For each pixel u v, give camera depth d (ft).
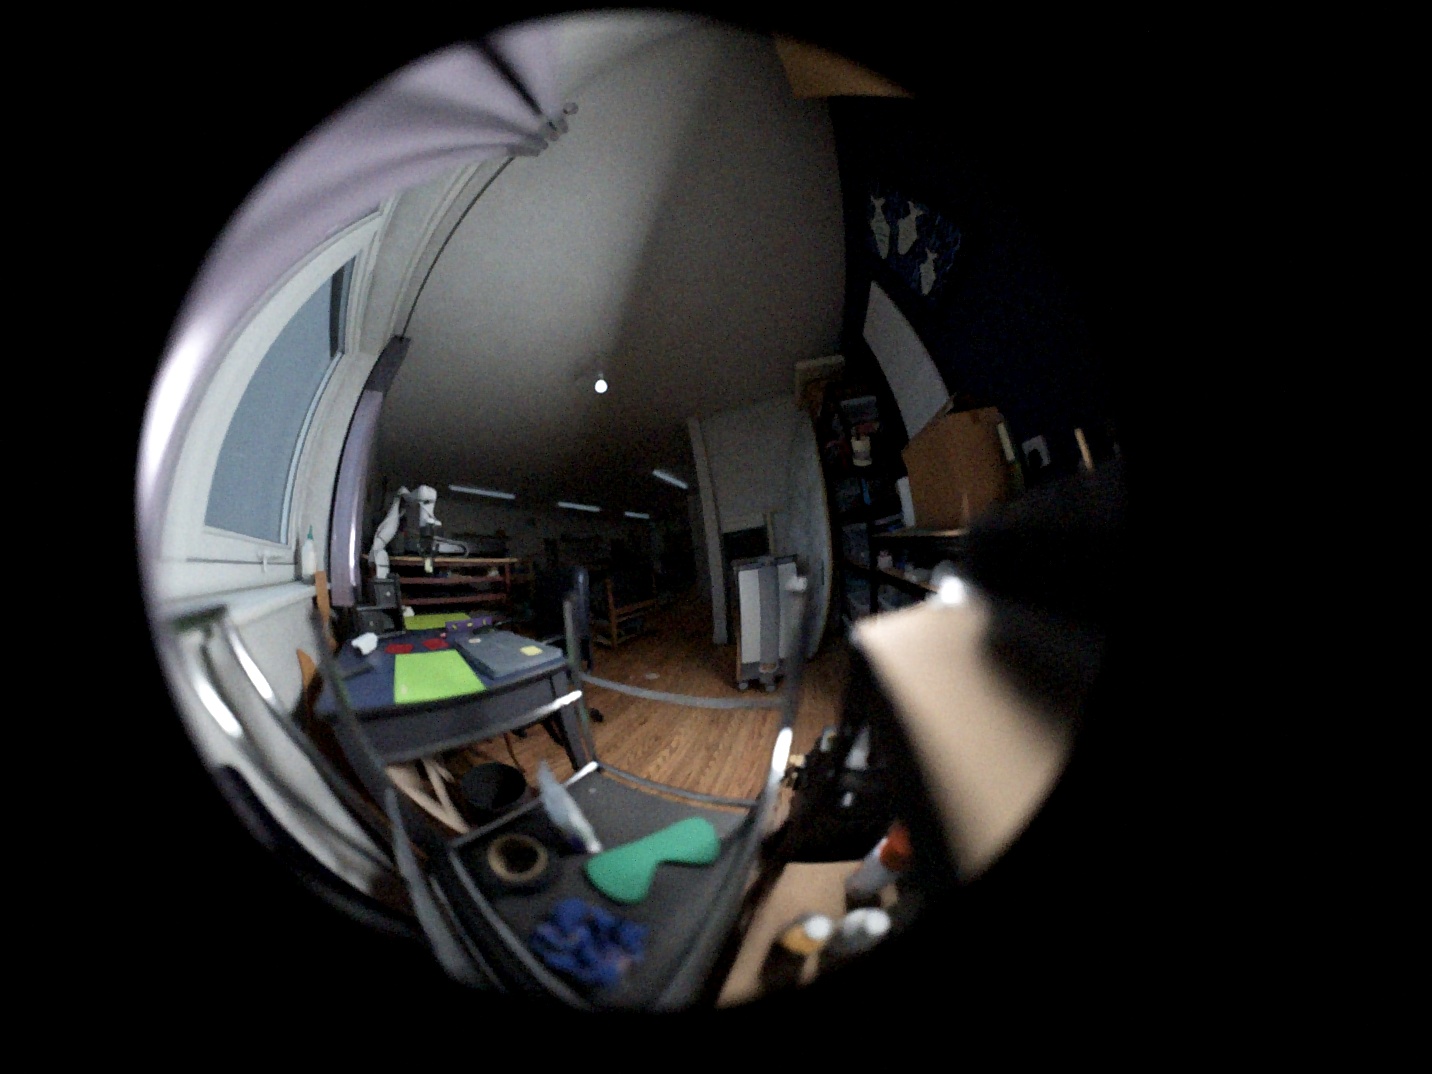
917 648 0.198
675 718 3.501
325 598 0.926
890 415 2.906
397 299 1.292
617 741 2.903
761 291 3.054
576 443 9.775
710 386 6.707
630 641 8.742
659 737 2.951
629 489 17.675
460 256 1.562
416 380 3.881
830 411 4.281
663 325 4.318
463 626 2.459
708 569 14.420
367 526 5.101
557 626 4.014
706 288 3.224
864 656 0.354
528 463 10.957
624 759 2.403
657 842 0.363
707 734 2.814
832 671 3.307
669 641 8.267
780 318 3.687
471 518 15.738
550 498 17.617
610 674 5.872
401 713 0.576
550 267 2.483
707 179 0.892
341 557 1.428
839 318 3.054
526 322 3.641
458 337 3.320
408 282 1.293
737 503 7.800
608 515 27.145
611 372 5.850
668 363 5.656
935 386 1.083
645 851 0.306
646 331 4.489
